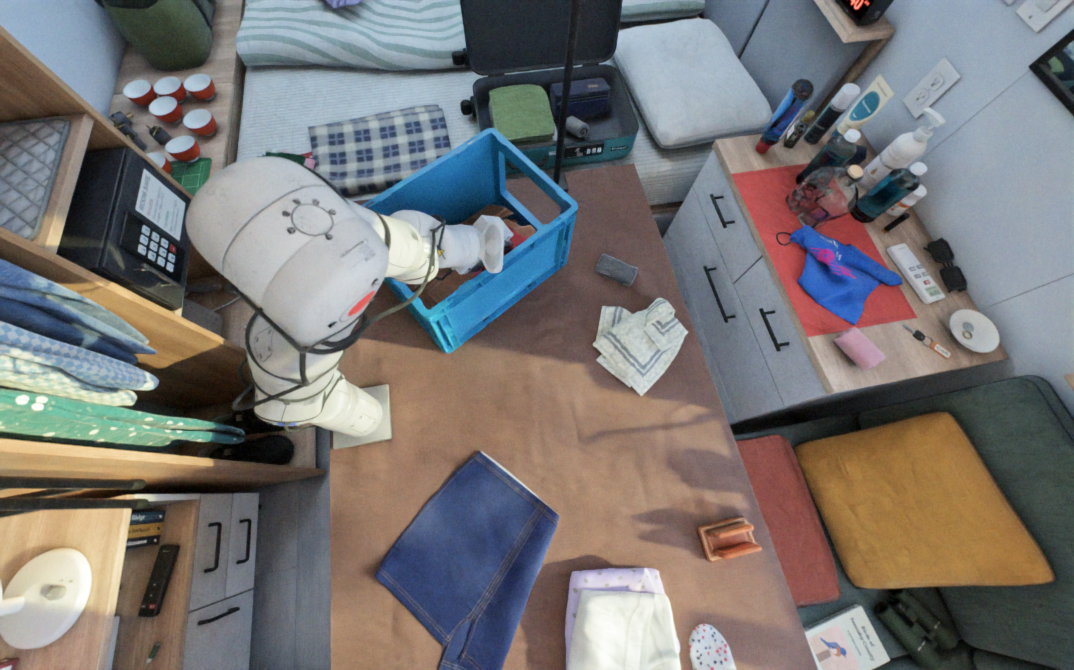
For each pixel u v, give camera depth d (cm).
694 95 136.6
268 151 137.9
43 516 93.3
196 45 147.0
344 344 34.9
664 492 85.0
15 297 62.2
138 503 81.0
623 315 97.7
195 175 132.7
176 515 113.6
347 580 78.0
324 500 152.2
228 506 127.4
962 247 99.2
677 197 156.8
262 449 143.4
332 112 147.2
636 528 82.3
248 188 23.6
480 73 138.5
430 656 73.8
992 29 87.2
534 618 76.3
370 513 82.4
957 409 96.9
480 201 107.3
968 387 96.5
